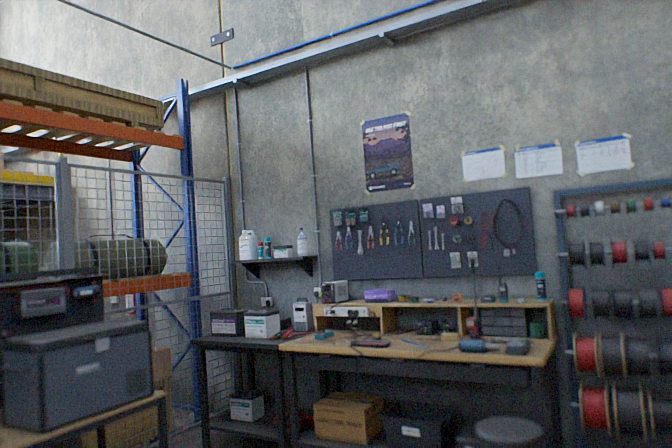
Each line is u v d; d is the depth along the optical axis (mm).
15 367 2498
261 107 4572
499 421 2504
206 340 3908
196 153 5011
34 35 6649
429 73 3721
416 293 3758
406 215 3784
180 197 5128
